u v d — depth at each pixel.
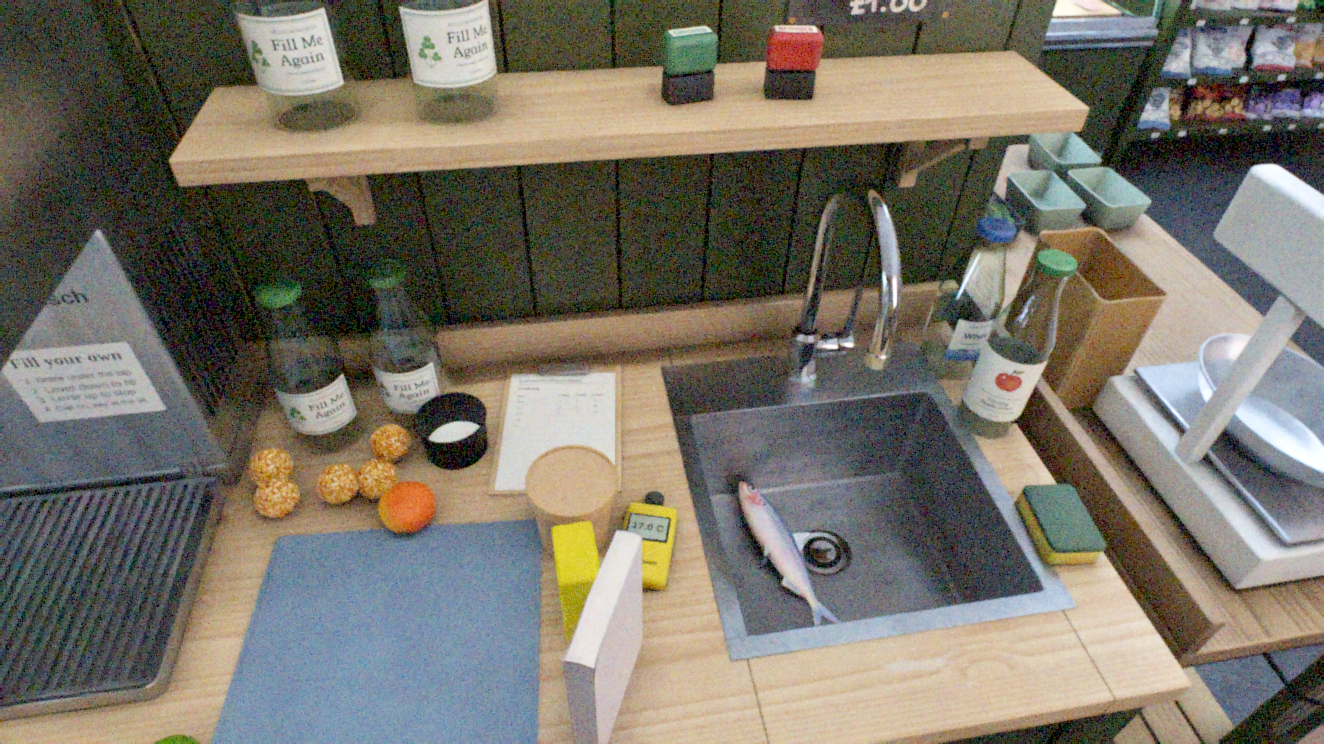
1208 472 0.974
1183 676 0.804
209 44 0.805
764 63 0.910
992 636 0.834
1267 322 0.848
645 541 0.888
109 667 0.783
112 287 0.753
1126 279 1.101
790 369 1.112
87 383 0.822
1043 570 0.894
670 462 1.005
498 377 1.116
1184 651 0.872
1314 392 1.009
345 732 0.744
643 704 0.772
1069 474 1.045
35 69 0.643
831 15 0.888
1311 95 3.481
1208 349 1.041
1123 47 3.011
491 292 1.074
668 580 0.877
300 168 0.736
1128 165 3.545
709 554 0.901
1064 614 0.857
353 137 0.751
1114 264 1.122
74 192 0.681
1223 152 3.664
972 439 1.043
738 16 0.878
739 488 1.149
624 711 0.767
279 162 0.729
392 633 0.820
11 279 0.590
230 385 0.965
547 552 0.901
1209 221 3.199
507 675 0.789
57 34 0.677
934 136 0.829
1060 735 0.928
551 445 1.015
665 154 0.790
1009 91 0.866
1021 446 1.038
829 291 1.168
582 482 0.851
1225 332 1.306
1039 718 0.784
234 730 0.743
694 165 0.995
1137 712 1.070
